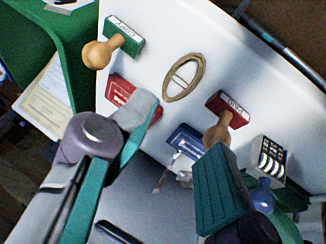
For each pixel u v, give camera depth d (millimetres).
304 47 672
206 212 67
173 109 273
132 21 189
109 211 369
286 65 167
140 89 78
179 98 233
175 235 396
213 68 185
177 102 256
